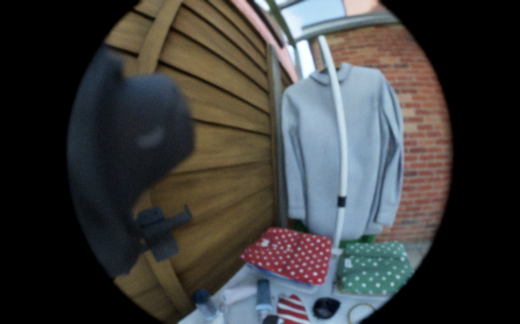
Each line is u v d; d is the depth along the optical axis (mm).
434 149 531
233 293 159
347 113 396
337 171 416
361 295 120
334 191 426
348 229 378
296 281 183
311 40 1121
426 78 489
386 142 313
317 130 448
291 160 505
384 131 316
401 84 677
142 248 69
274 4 625
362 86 342
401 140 285
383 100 300
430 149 560
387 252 153
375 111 325
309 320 109
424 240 501
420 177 628
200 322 104
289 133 530
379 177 329
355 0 509
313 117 459
